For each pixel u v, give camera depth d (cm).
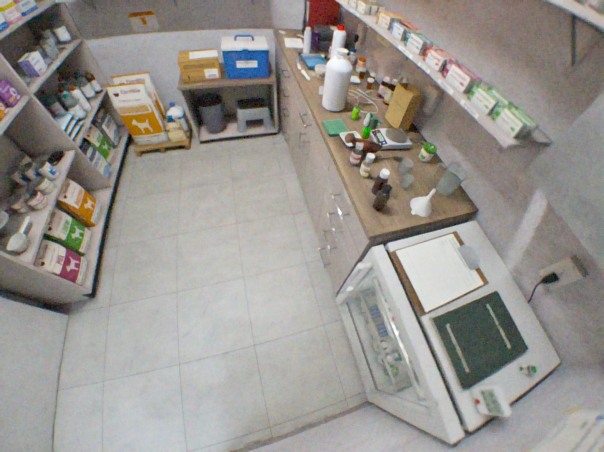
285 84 172.5
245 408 111.7
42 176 102.0
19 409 74.7
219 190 185.8
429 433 64.0
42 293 102.9
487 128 57.4
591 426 35.2
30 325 91.9
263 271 155.2
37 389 86.2
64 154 120.4
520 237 75.9
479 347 61.2
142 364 113.6
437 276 73.0
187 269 147.3
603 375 48.5
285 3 162.9
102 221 142.8
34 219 96.2
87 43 137.2
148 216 163.2
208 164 199.5
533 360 62.3
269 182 198.0
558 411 45.6
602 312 53.1
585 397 44.8
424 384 58.3
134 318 125.4
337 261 124.9
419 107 112.7
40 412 83.8
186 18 150.1
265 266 157.3
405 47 80.7
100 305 125.1
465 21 75.9
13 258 76.4
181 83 160.5
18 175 99.4
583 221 40.8
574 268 56.9
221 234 165.0
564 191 43.5
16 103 86.0
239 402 112.8
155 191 176.1
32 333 91.9
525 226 73.5
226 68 163.4
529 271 74.3
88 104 142.4
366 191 87.0
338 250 119.1
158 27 148.0
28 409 78.7
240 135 216.4
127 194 170.5
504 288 75.1
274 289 149.7
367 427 86.3
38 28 115.3
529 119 53.9
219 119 202.1
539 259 70.2
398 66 120.0
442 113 99.4
